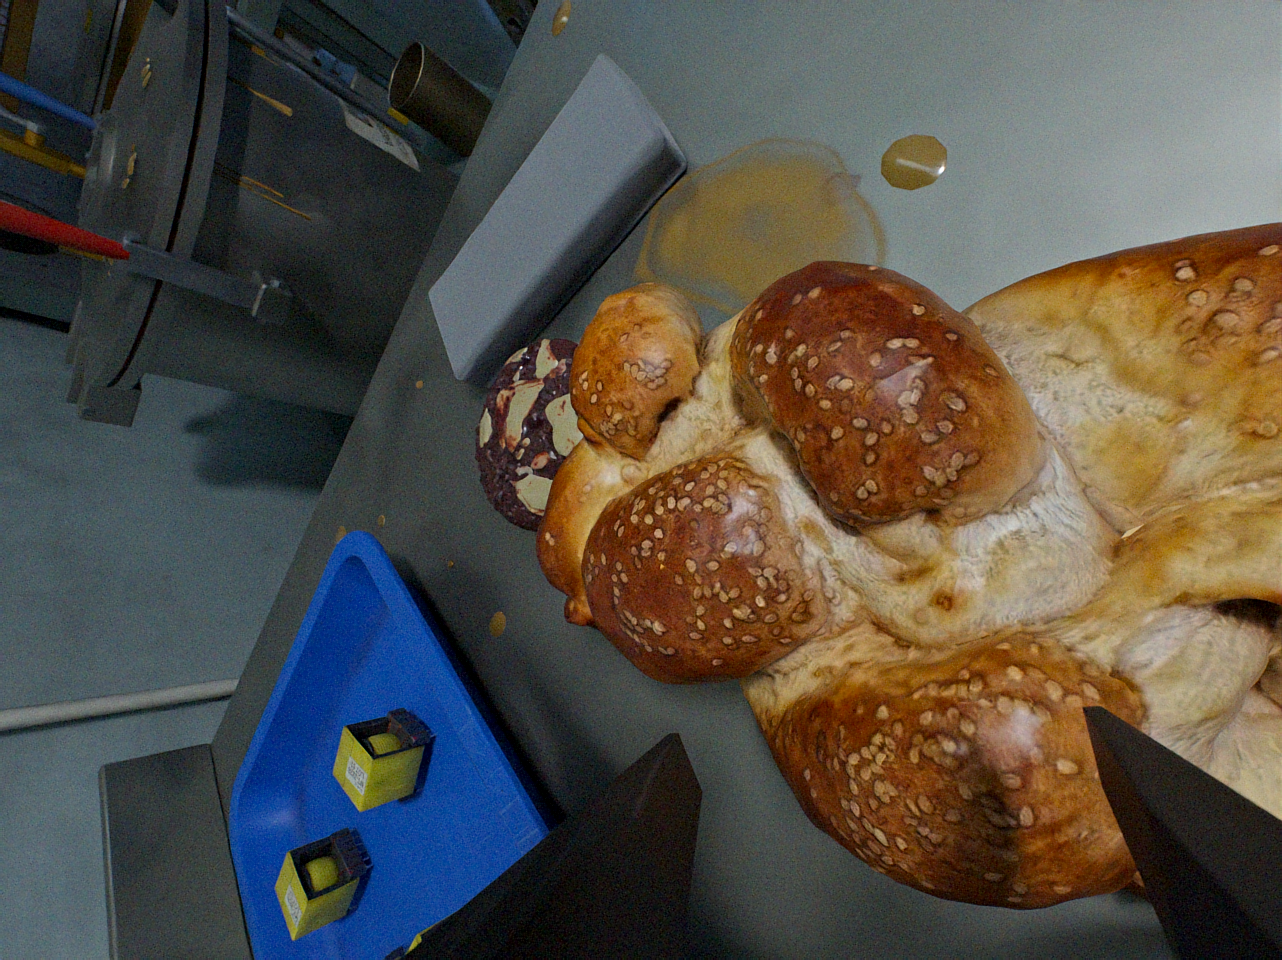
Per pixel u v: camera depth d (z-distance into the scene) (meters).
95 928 0.383
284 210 0.494
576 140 0.233
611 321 0.156
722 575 0.113
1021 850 0.082
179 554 0.672
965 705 0.089
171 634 0.585
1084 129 0.143
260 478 0.871
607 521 0.139
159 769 0.444
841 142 0.183
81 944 0.374
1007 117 0.154
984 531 0.100
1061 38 0.148
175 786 0.441
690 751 0.193
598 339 0.156
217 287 0.456
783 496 0.117
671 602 0.119
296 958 0.307
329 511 0.388
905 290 0.103
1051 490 0.098
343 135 0.542
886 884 0.151
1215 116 0.128
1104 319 0.099
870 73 0.180
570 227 0.229
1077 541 0.095
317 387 0.620
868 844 0.099
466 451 0.295
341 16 0.845
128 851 0.394
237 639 0.621
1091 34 0.144
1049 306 0.107
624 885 0.058
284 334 0.545
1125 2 0.140
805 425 0.103
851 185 0.179
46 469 0.669
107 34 1.235
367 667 0.328
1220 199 0.125
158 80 0.447
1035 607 0.095
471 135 0.749
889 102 0.175
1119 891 0.123
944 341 0.094
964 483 0.093
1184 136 0.130
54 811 0.421
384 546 0.336
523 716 0.246
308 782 0.358
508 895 0.052
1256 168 0.122
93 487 0.684
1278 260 0.083
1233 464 0.088
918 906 0.146
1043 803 0.081
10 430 0.687
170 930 0.372
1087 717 0.054
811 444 0.103
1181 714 0.082
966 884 0.089
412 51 0.708
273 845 0.346
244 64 0.482
